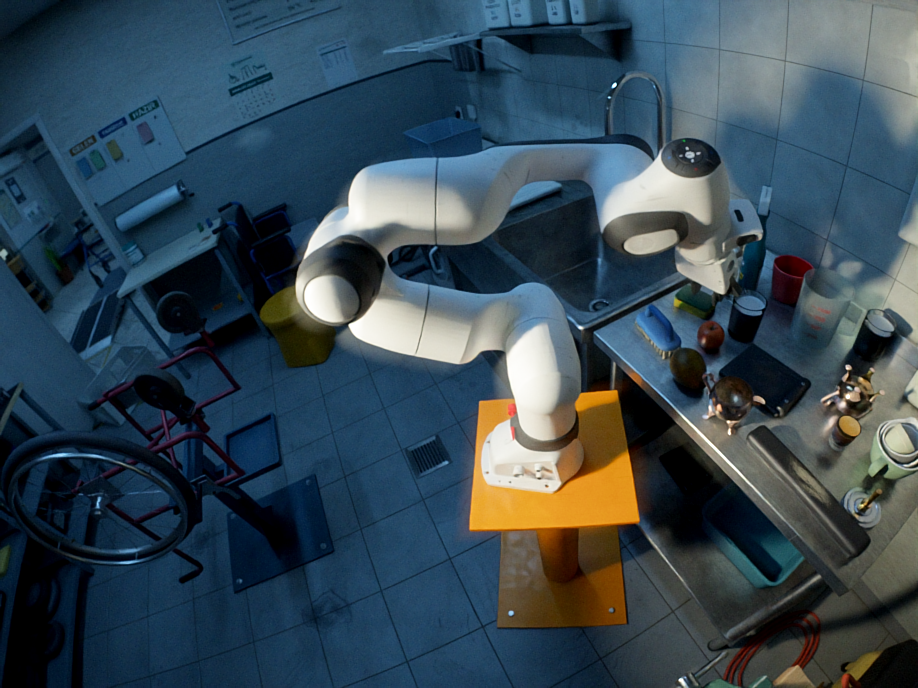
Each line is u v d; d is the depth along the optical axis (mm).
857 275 805
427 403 2185
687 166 429
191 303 1275
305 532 1760
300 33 2216
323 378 2487
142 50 1848
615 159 522
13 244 4674
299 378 2534
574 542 1180
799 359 821
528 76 1719
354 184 487
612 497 819
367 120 2749
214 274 2914
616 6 1074
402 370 2396
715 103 971
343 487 1914
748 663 1056
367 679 1287
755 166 958
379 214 484
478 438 994
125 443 913
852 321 852
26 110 1662
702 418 785
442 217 484
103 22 1628
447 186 471
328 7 2175
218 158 2467
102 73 1803
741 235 516
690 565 1166
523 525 819
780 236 986
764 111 847
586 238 1656
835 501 563
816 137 752
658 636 1210
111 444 885
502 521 835
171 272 2749
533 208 1552
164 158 2286
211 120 2305
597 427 946
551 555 1217
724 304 993
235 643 1430
